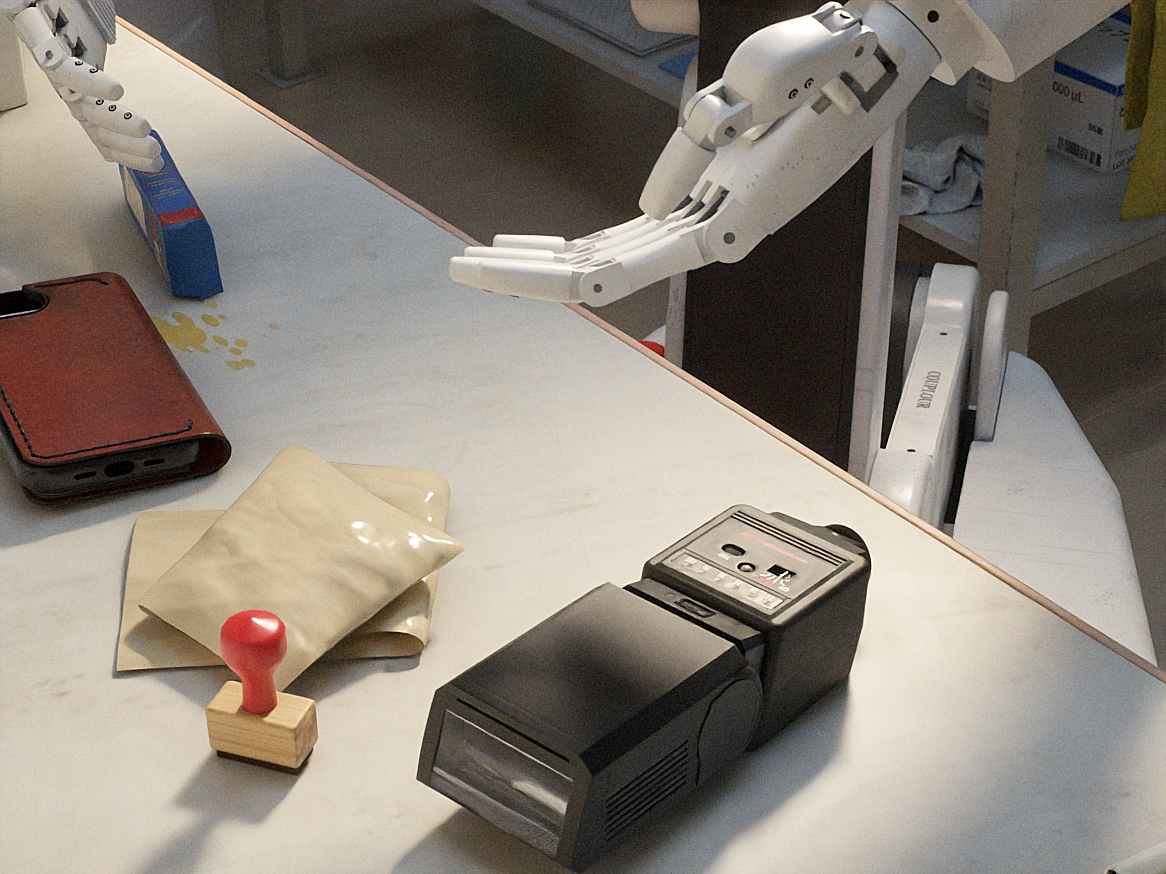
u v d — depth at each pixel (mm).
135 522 970
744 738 830
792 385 1539
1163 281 2851
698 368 1549
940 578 932
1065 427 1893
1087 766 840
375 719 866
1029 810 822
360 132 3209
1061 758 844
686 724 798
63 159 1239
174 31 2981
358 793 834
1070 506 1803
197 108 1287
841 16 774
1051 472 1841
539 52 3413
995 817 819
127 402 1003
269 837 816
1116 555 1752
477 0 2965
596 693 793
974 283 1906
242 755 843
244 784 838
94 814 827
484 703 788
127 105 1291
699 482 988
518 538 957
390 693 879
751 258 1517
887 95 801
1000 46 806
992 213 2313
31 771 846
